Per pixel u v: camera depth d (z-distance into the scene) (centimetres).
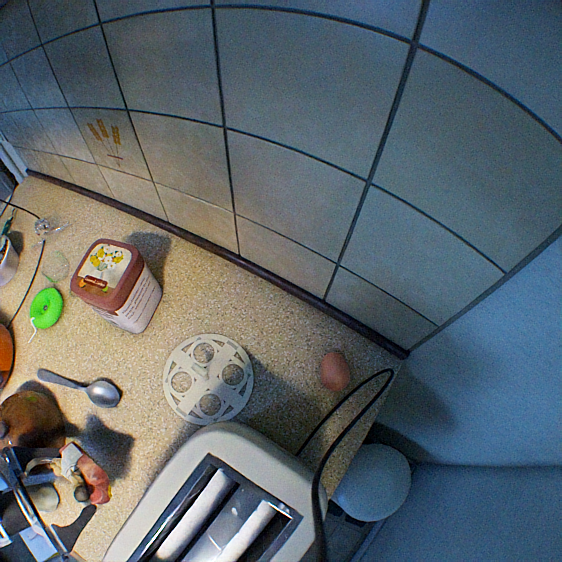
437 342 42.0
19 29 10.6
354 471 91.8
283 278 51.2
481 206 19.2
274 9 11.6
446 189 20.3
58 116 33.4
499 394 41.7
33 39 14.1
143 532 26.5
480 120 12.7
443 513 82.0
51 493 42.6
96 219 57.3
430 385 55.1
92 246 40.8
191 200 43.5
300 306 52.4
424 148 18.1
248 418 48.1
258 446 29.1
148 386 49.1
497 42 6.0
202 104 24.5
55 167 53.4
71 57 19.3
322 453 46.9
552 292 20.5
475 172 16.9
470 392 47.5
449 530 73.1
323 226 34.4
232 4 11.6
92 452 46.4
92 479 34.9
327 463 46.5
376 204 26.8
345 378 45.7
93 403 48.3
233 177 34.2
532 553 37.1
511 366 34.2
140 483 45.4
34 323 49.2
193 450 28.6
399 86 14.4
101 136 36.1
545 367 29.0
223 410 48.0
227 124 26.1
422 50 10.4
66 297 53.0
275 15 12.1
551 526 36.6
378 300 41.3
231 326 51.5
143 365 49.9
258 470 28.2
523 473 56.3
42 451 36.8
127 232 56.2
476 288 27.5
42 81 24.3
